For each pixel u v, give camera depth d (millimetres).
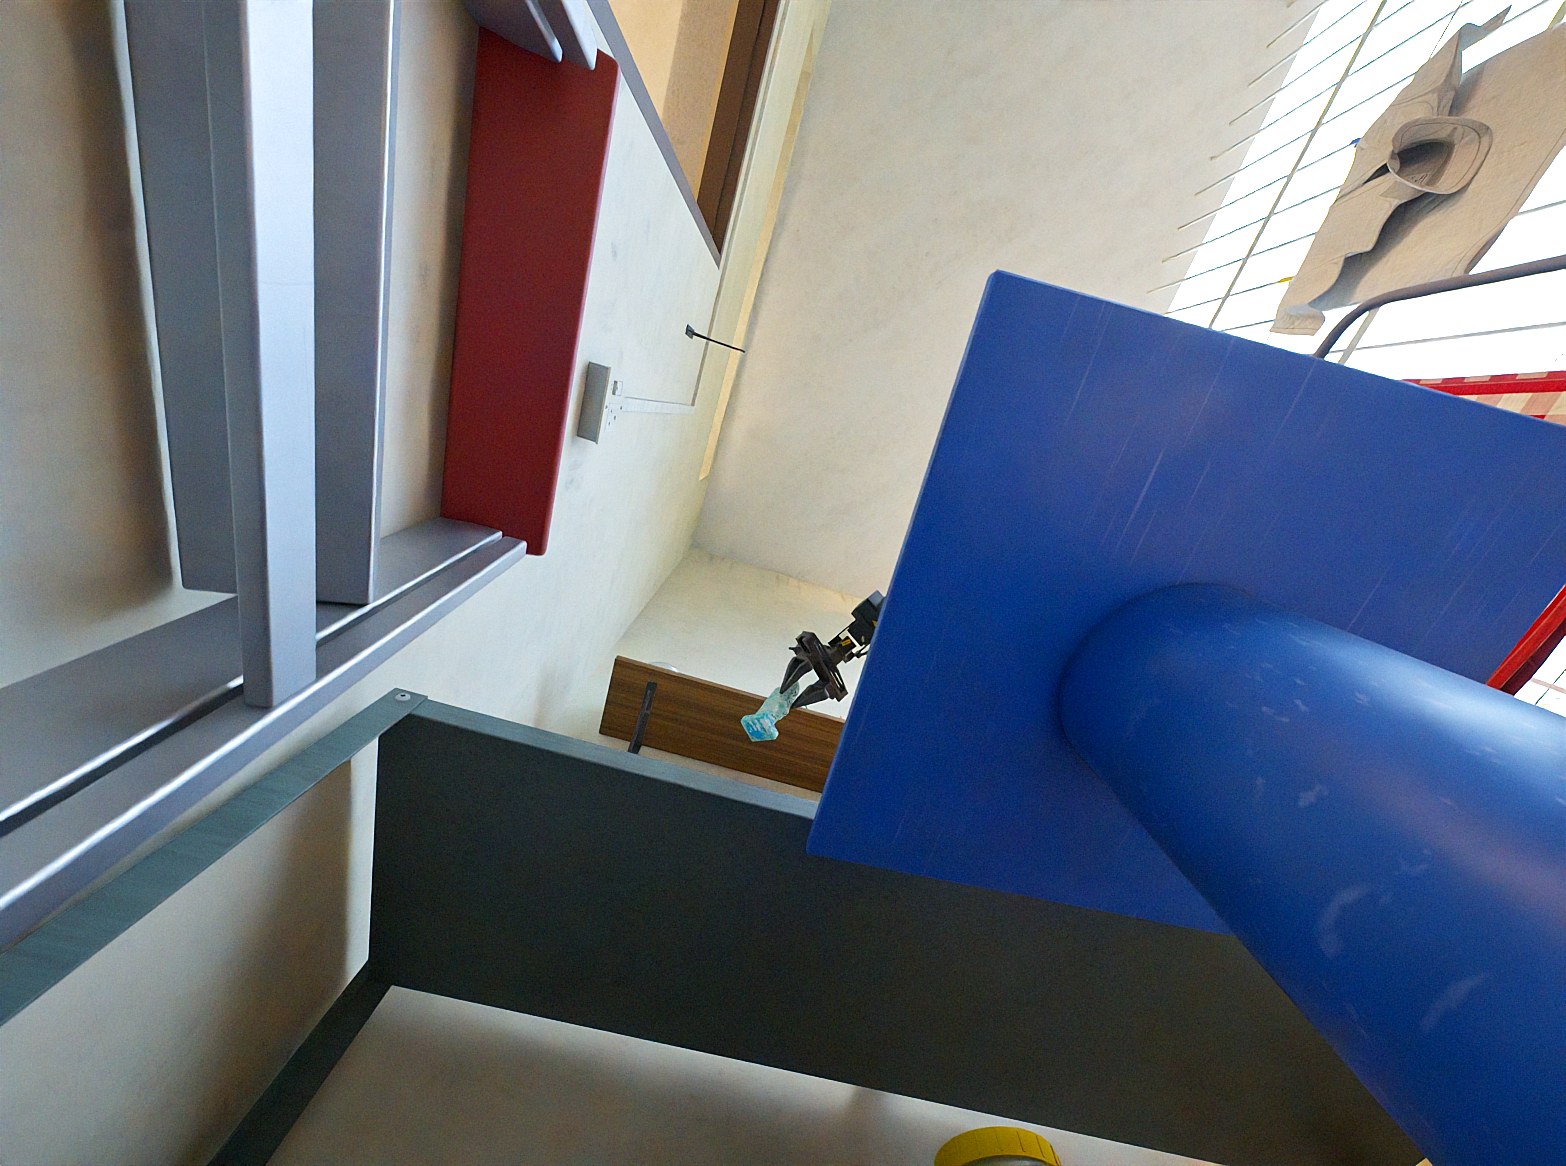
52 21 198
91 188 221
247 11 153
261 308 180
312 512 228
